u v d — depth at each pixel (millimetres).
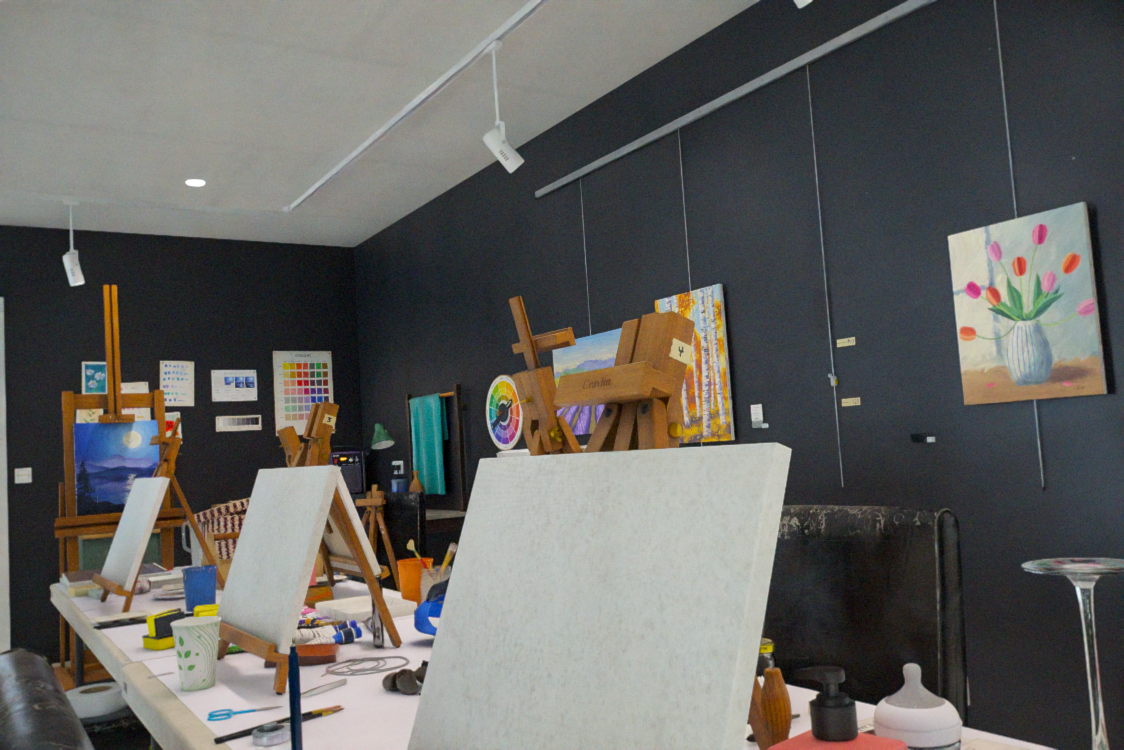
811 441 3298
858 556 1701
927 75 2887
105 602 2782
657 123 3997
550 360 4742
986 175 2726
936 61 2860
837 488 3203
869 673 1637
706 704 611
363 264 6902
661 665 656
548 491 846
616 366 792
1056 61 2549
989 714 2739
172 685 1617
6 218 5715
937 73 2857
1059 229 2511
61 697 646
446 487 5773
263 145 4709
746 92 3522
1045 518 2591
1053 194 2560
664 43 3805
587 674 717
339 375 6910
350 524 1787
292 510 1654
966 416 2790
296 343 6763
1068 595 2540
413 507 3991
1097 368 2433
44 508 5821
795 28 3336
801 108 3317
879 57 3035
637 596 701
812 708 712
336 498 1776
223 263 6543
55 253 5990
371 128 4565
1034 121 2603
